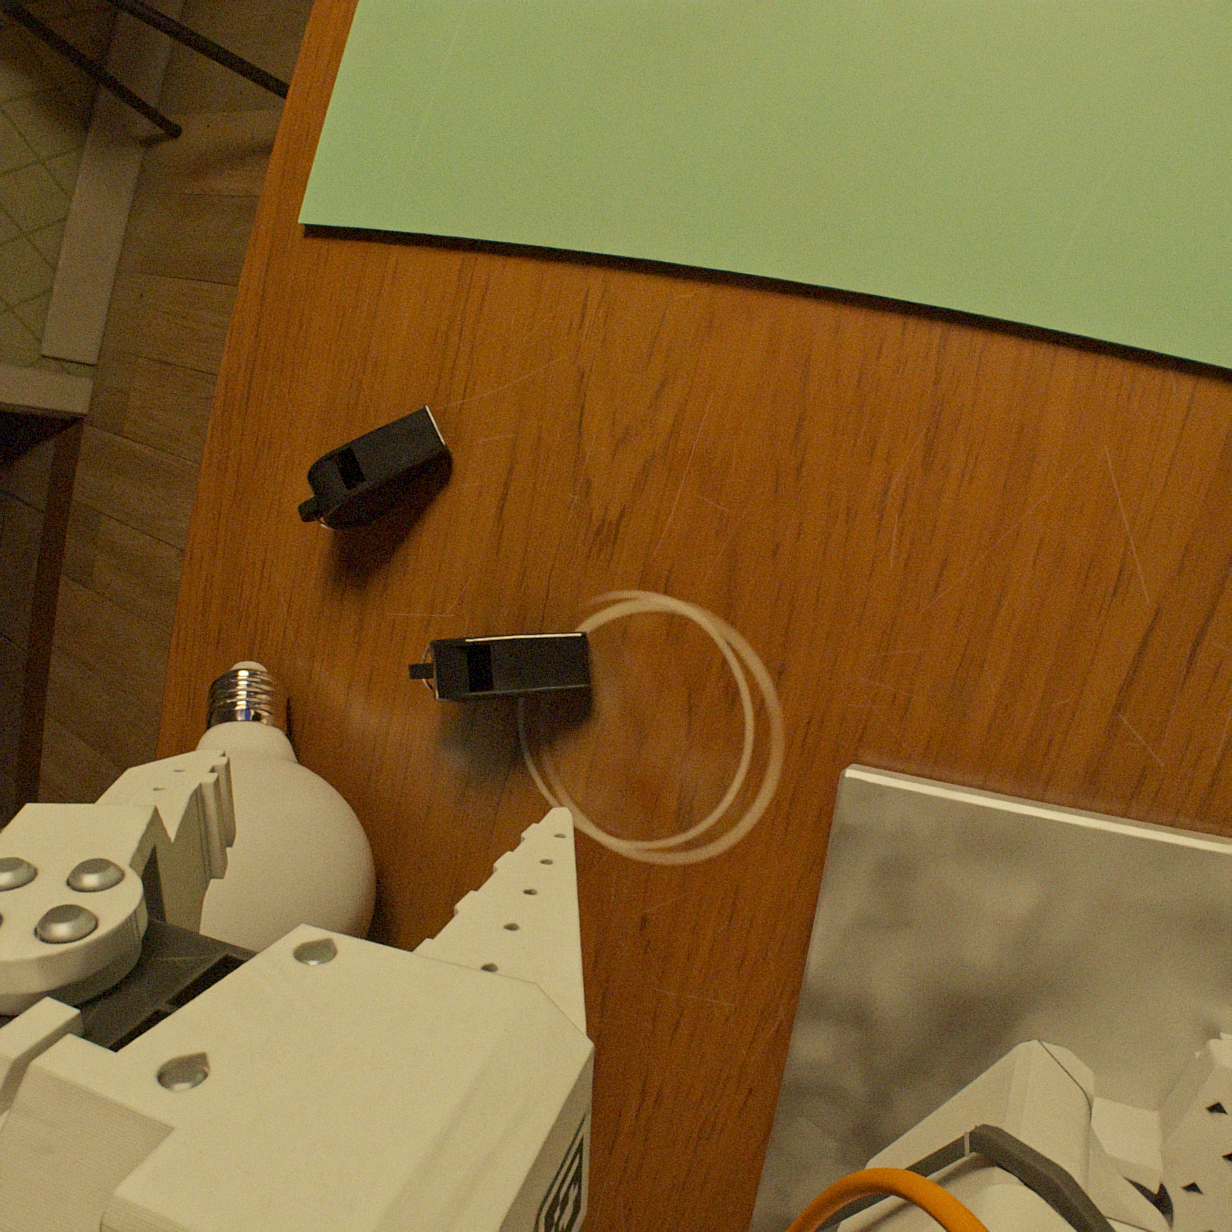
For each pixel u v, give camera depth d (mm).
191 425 1463
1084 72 178
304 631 295
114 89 1297
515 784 256
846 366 210
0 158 1333
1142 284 176
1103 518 184
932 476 201
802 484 215
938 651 201
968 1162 126
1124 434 181
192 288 1464
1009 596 193
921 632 203
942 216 195
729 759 225
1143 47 172
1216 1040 160
